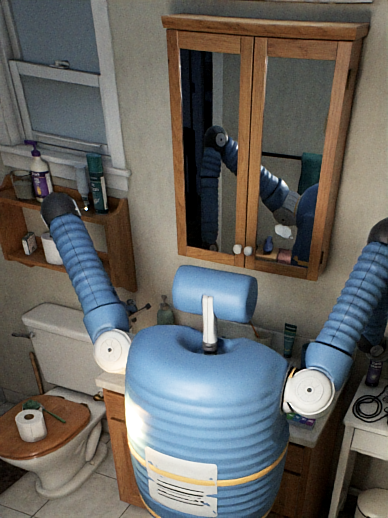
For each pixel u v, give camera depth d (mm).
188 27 1723
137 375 1357
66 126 2297
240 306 1318
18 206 2505
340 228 1996
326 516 2725
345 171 1889
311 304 2205
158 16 1875
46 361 2760
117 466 2456
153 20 1887
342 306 1399
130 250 2384
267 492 1561
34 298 2820
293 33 1622
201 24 1701
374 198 1899
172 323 2423
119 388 2137
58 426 2544
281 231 1949
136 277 2481
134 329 2664
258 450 1407
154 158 2135
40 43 2206
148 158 2145
